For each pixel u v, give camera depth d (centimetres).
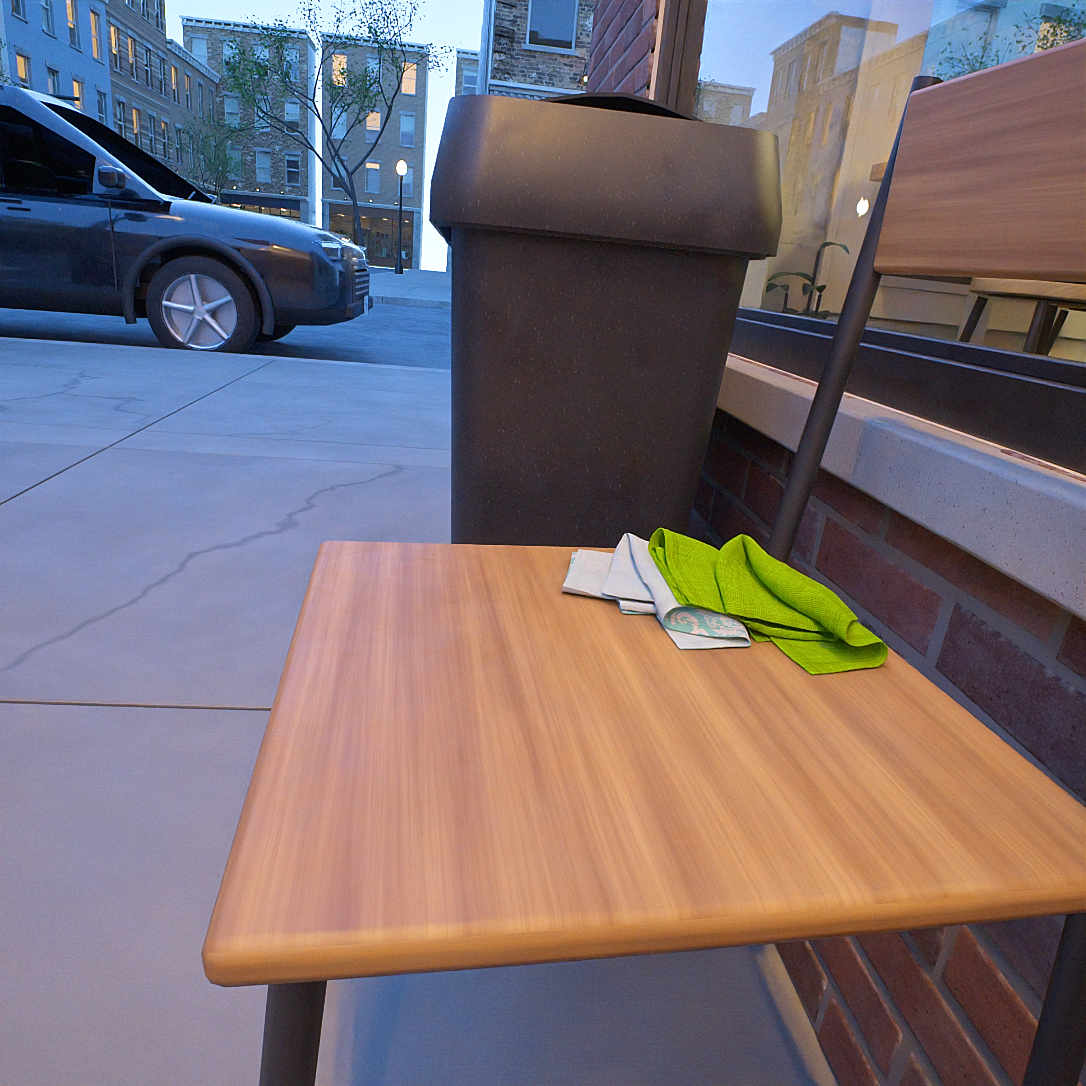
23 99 457.6
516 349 66.6
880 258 54.0
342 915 25.0
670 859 28.9
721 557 51.5
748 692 41.6
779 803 32.7
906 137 51.3
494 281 64.2
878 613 65.6
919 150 50.0
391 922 25.0
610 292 65.5
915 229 50.3
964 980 52.3
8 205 455.4
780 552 62.2
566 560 58.1
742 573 51.6
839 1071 67.3
